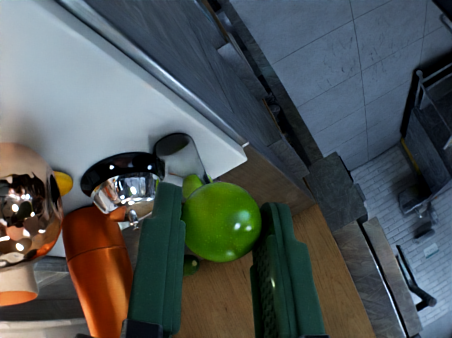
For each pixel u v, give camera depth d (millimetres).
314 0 1448
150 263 113
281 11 1454
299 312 111
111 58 195
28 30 147
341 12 1581
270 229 146
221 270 926
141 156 297
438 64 2534
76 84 198
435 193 3284
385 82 2475
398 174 4120
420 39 2062
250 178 518
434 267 3604
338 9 1554
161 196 140
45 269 420
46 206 188
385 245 788
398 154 4175
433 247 3677
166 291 106
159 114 263
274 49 1688
